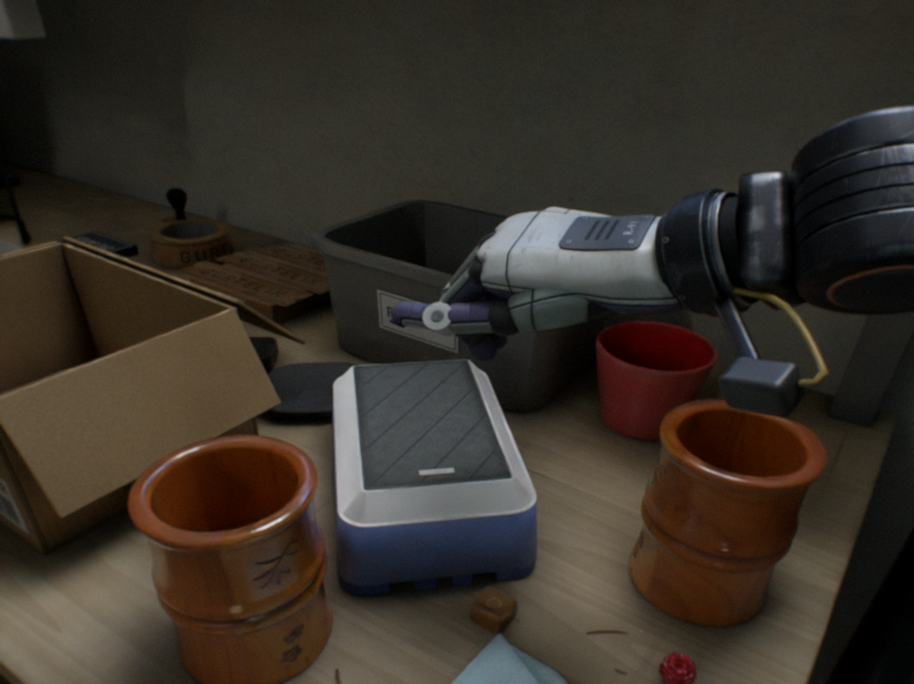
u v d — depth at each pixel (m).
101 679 0.438
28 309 0.705
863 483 0.633
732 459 0.508
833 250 0.268
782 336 0.785
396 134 0.949
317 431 0.678
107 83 1.245
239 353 0.581
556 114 0.811
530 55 0.795
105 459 0.497
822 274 0.274
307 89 0.998
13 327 0.699
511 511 0.486
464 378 0.606
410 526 0.475
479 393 0.584
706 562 0.454
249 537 0.363
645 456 0.659
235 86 1.074
